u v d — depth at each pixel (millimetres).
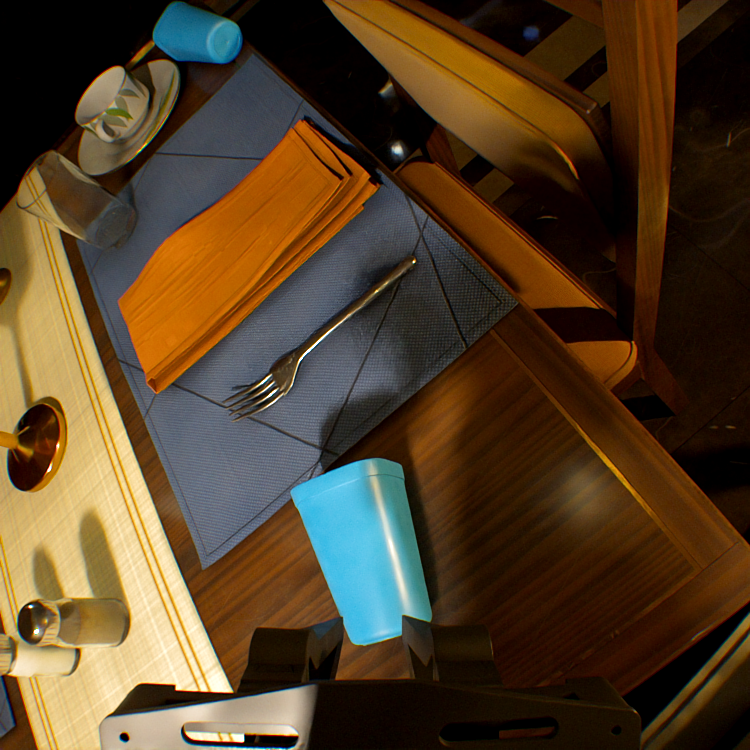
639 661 298
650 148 384
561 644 320
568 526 339
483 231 749
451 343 407
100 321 606
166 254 552
